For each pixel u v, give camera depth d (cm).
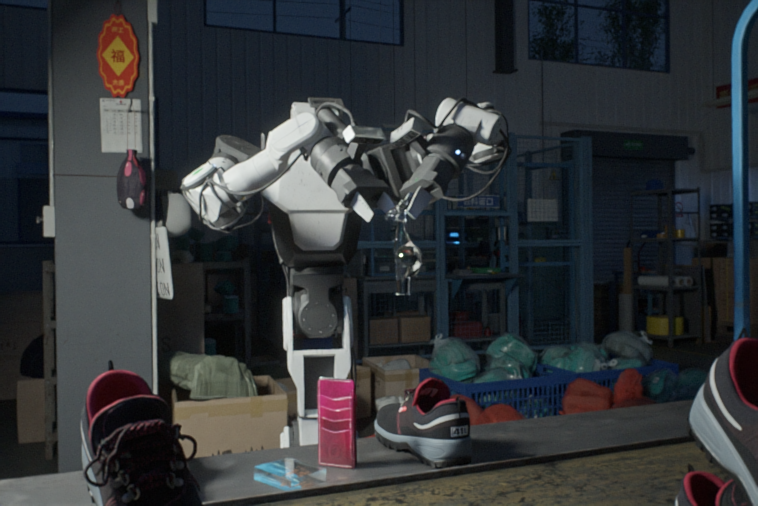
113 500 68.9
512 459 129.4
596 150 1169.0
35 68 897.3
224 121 984.1
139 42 282.1
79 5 274.1
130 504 68.2
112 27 276.7
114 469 69.5
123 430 69.1
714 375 79.5
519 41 1158.8
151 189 284.7
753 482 73.0
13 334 572.7
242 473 127.0
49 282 395.5
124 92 278.2
